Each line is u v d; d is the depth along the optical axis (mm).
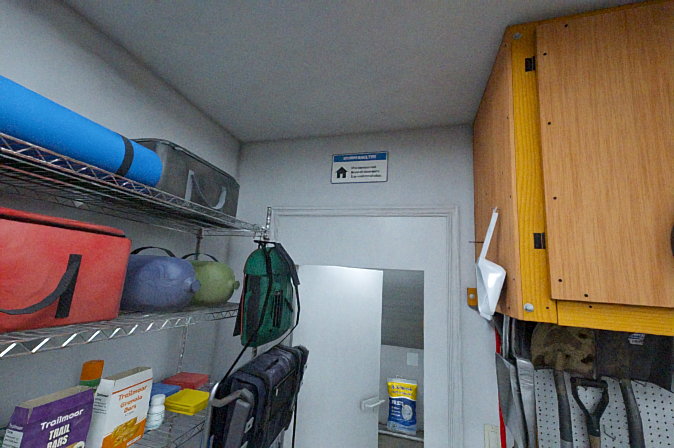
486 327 1440
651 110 844
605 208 828
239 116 1707
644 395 1229
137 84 1304
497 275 962
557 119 903
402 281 2588
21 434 649
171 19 1086
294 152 1916
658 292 765
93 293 774
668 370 1141
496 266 982
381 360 3973
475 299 1441
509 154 960
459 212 1572
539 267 866
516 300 875
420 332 3427
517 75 986
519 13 982
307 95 1471
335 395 1889
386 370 3933
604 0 932
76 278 734
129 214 1271
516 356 1098
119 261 837
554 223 853
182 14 1062
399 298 2853
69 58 1061
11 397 927
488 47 1122
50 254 686
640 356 1194
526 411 1014
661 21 880
